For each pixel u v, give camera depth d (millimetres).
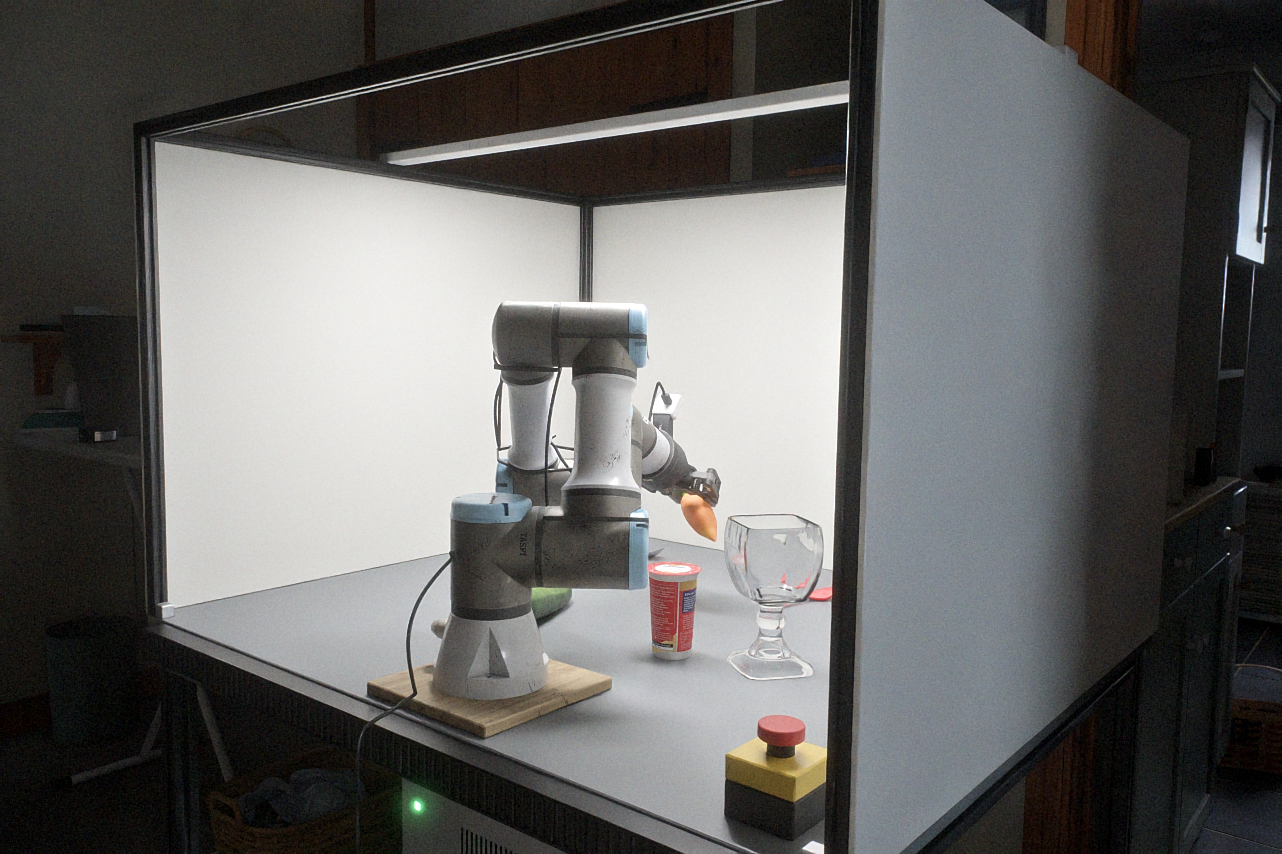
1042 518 1018
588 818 876
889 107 704
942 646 844
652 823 854
